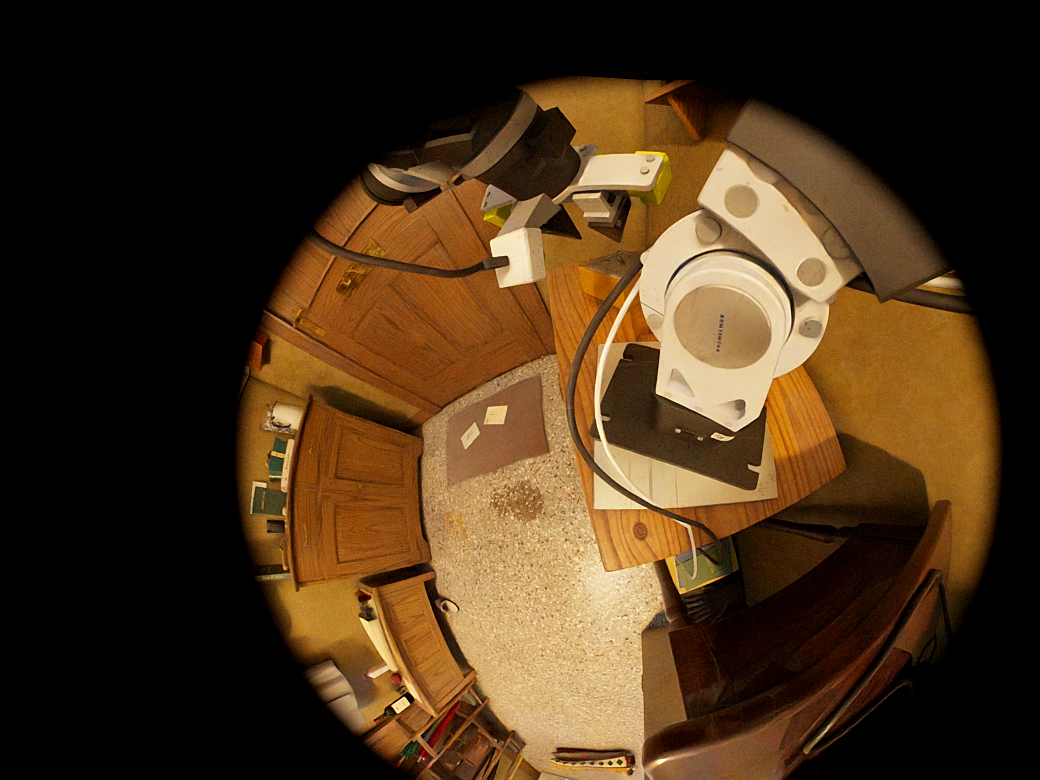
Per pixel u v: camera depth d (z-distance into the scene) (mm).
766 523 334
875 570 62
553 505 807
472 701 435
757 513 164
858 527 124
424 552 761
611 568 168
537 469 847
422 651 403
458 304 479
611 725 481
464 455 904
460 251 292
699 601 481
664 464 174
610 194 55
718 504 162
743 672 65
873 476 120
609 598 701
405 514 715
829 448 165
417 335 487
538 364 978
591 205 61
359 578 371
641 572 715
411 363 584
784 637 75
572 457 843
